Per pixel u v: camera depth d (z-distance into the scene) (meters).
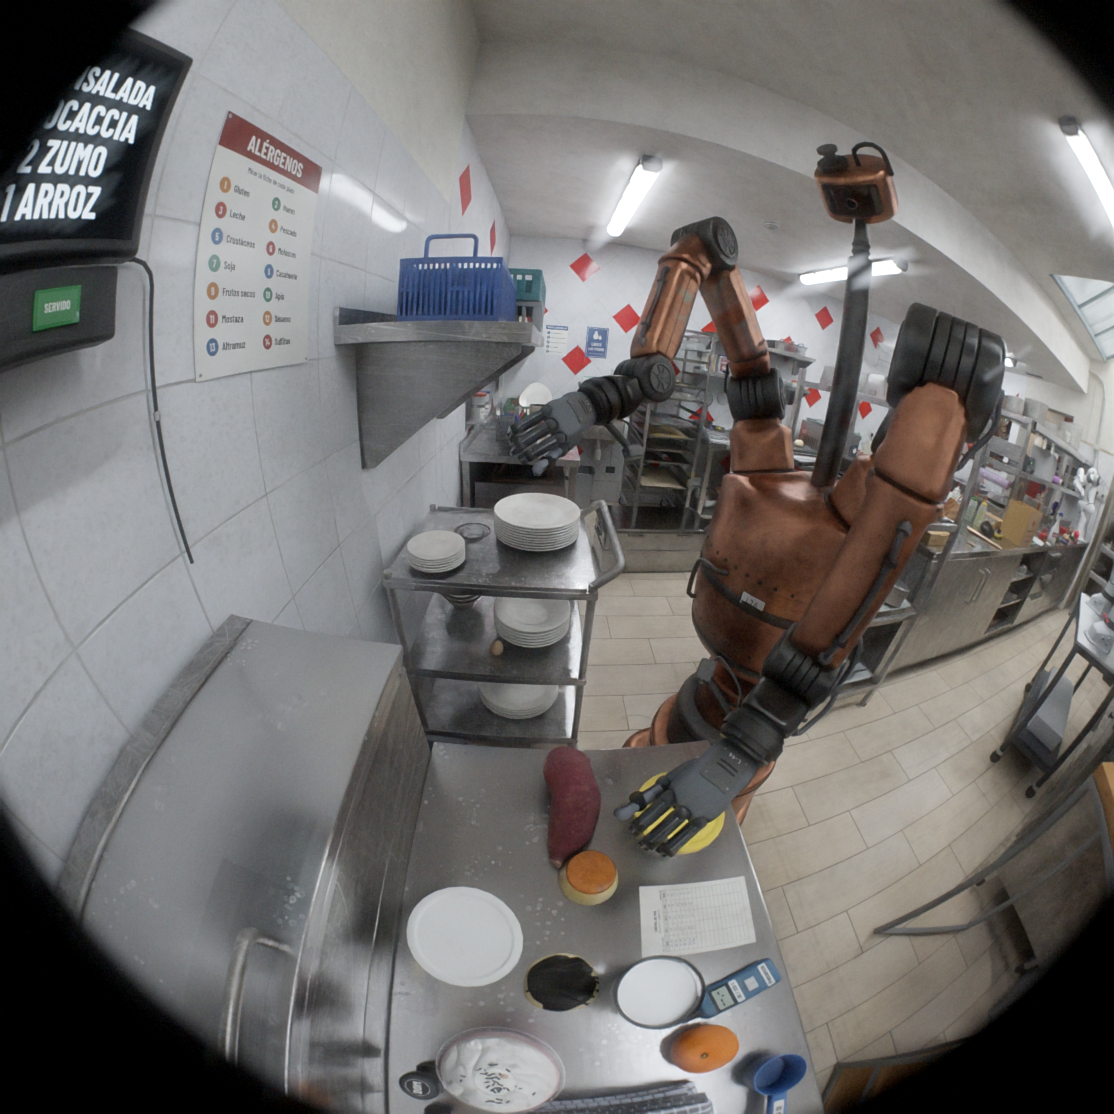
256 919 0.091
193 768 0.174
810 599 0.543
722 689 0.791
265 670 0.308
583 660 1.056
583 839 0.357
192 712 0.223
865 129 0.989
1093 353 1.378
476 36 0.778
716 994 0.166
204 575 0.349
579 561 1.100
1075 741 0.502
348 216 0.572
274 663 0.321
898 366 0.214
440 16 0.484
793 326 3.317
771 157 1.148
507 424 2.344
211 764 0.188
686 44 0.814
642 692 1.677
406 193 0.799
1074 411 1.896
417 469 1.292
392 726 0.352
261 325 0.416
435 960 0.177
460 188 1.251
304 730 0.261
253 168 0.272
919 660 1.596
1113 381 1.212
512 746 1.347
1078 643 0.652
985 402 0.168
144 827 0.093
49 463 0.108
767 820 1.040
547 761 0.442
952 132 0.638
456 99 0.886
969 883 0.306
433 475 1.499
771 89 0.978
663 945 0.246
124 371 0.192
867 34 0.391
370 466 0.862
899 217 1.226
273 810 0.180
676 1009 0.132
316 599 0.652
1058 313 1.350
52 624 0.100
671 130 1.105
